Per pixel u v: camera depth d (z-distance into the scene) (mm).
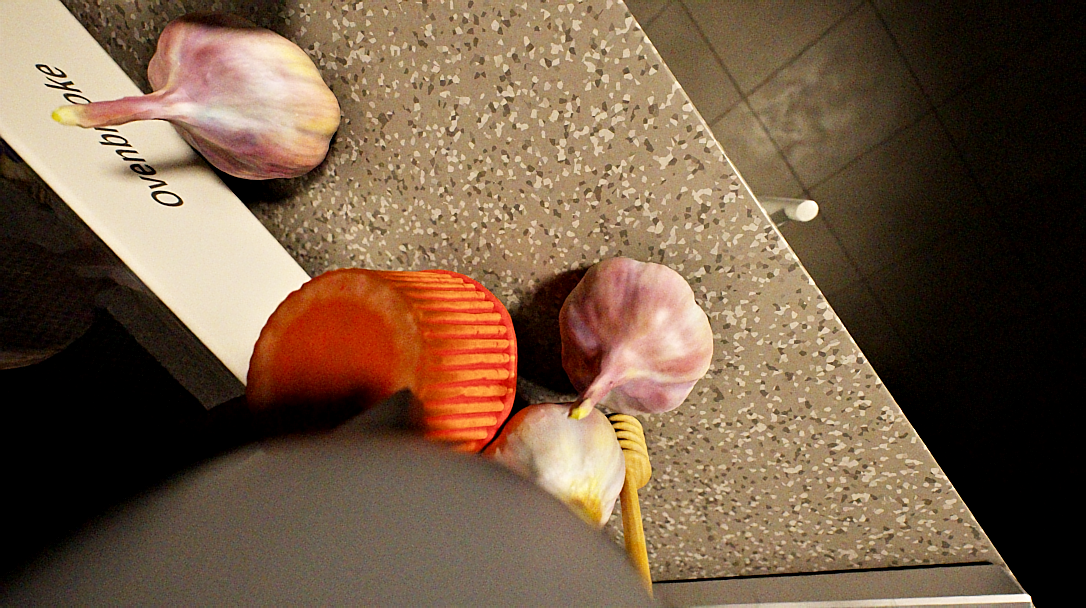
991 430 975
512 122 127
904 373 977
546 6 113
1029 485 1000
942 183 825
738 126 877
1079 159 761
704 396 145
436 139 135
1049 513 1012
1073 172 769
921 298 910
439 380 87
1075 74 721
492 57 122
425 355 83
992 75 748
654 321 99
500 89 124
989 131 778
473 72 124
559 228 136
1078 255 813
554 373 157
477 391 102
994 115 768
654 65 112
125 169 118
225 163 121
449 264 151
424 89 130
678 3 825
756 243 122
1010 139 774
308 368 89
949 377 955
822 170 868
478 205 140
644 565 99
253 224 144
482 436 112
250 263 134
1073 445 942
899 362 971
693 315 106
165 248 114
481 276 150
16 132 102
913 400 995
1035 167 780
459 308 105
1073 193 780
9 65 110
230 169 124
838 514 149
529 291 147
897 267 899
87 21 152
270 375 90
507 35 118
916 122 800
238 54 104
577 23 113
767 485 152
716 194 120
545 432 104
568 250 138
